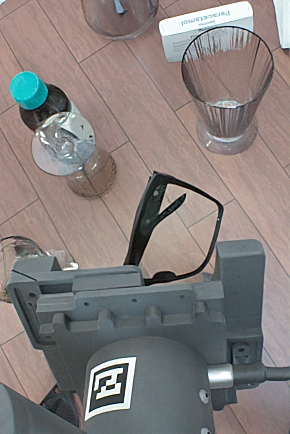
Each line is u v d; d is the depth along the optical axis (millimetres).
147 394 183
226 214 532
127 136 567
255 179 534
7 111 599
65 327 201
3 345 544
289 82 548
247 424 487
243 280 217
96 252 547
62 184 569
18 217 570
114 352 203
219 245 213
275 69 553
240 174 537
